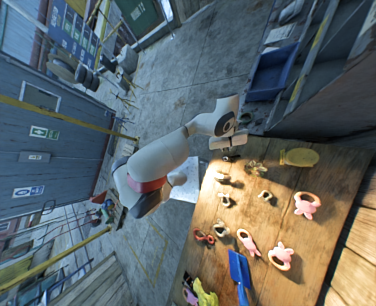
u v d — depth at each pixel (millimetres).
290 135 575
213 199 606
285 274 424
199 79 1807
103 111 3364
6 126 2120
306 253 402
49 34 2444
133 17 2264
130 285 2077
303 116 404
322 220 391
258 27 1389
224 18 1692
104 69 4771
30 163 2474
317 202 393
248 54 1408
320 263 384
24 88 2156
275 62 659
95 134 3353
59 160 2844
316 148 419
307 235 405
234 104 299
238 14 1569
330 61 388
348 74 242
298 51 577
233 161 573
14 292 5122
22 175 2434
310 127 459
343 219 369
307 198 414
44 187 2772
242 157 551
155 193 227
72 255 3997
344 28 314
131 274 2103
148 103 2617
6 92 2032
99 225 3187
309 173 420
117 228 2422
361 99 289
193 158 835
